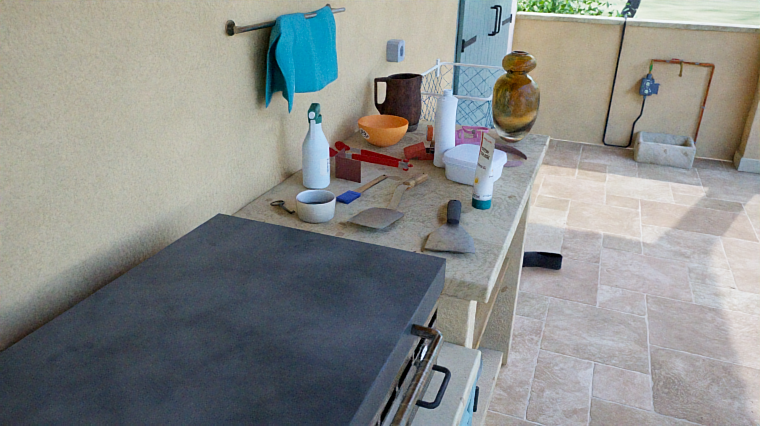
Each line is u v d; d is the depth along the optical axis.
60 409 0.623
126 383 0.662
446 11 2.738
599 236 3.285
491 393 2.045
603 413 2.021
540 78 4.831
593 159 4.510
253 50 1.293
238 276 0.881
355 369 0.693
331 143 1.765
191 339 0.738
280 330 0.760
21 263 0.833
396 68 2.208
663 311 2.608
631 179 4.128
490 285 1.073
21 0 0.768
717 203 3.763
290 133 1.515
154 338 0.739
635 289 2.774
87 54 0.880
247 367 0.692
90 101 0.900
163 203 1.097
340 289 0.854
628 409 2.041
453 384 1.022
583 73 4.696
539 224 3.411
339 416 0.623
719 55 4.312
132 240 1.036
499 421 1.975
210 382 0.667
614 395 2.104
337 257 0.942
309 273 0.894
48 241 0.870
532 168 1.639
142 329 0.755
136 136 1.003
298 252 0.955
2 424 0.602
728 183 4.100
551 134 4.968
